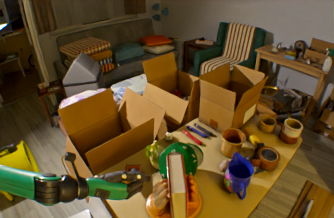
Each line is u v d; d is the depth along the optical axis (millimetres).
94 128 1219
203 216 627
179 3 3520
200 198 678
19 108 2701
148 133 971
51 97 2503
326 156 1652
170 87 1522
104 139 1310
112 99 1249
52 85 2261
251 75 1047
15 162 1325
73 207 1380
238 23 2578
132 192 544
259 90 991
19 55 3776
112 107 1263
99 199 1454
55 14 2573
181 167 496
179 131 1027
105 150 817
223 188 720
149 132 972
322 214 1141
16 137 2109
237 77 1116
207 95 961
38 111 2603
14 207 1324
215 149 903
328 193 1278
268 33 2462
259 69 2553
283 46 2364
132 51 2785
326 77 1980
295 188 1412
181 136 993
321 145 1789
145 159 871
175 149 689
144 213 647
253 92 915
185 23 3623
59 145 1996
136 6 3414
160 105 1239
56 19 2616
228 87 1181
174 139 977
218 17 3002
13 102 2868
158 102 1253
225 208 646
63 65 2563
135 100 1184
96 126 1224
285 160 806
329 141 1823
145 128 931
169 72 1452
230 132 888
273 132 975
